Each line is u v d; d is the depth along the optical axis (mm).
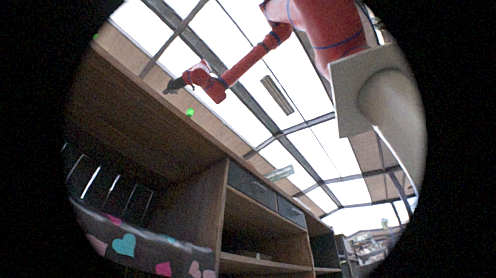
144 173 864
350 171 8452
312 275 894
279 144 7506
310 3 343
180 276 330
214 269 416
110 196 793
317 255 1596
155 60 4414
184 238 602
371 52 282
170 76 4858
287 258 1057
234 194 691
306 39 4011
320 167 8659
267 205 828
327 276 1407
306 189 10070
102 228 269
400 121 238
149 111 567
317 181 9816
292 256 1044
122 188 864
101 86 490
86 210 265
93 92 504
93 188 738
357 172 8417
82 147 724
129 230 316
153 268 298
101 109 558
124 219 797
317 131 6587
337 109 384
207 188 699
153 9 3716
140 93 514
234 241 1349
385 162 7279
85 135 661
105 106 549
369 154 7058
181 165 797
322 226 1472
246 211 824
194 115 6015
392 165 7352
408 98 233
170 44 4466
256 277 1103
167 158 760
